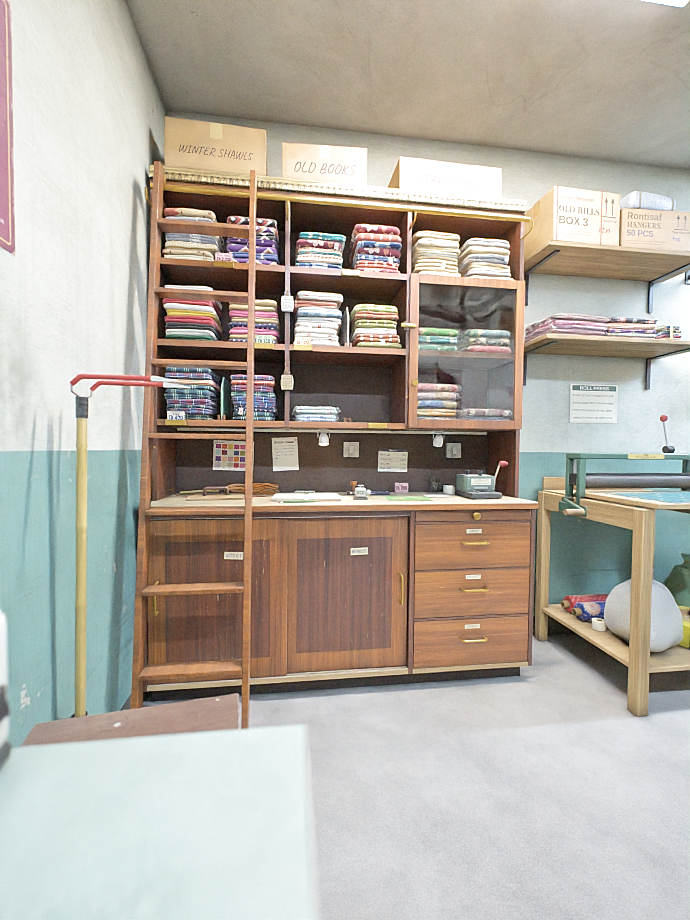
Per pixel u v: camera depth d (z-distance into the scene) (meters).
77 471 1.034
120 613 1.457
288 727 0.436
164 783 0.362
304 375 2.082
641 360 2.343
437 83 1.807
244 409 1.784
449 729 1.528
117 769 0.377
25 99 0.925
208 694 1.708
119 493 1.444
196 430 2.003
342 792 1.244
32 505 0.957
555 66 1.722
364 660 1.754
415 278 1.826
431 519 1.749
